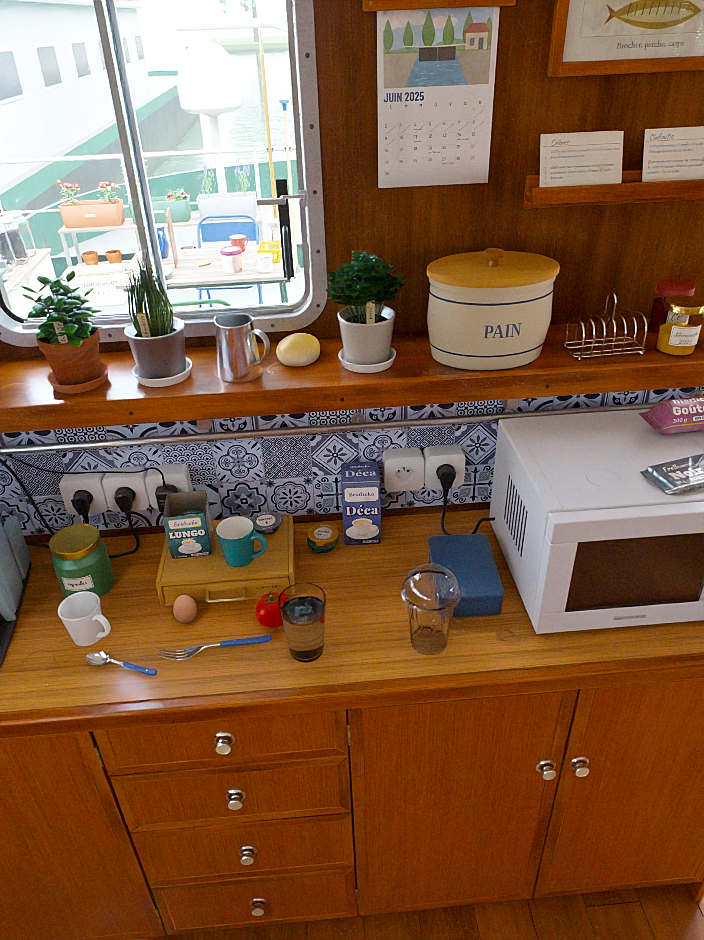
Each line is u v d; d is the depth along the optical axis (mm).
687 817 1472
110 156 5461
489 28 1198
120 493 1382
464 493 1523
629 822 1465
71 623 1198
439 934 1645
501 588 1253
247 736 1214
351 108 1252
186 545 1325
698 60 1238
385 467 1422
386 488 1450
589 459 1223
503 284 1224
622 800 1417
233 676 1174
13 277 4538
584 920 1660
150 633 1263
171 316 1295
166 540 1389
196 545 1328
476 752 1290
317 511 1519
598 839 1493
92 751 1202
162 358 1288
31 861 1372
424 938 1639
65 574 1294
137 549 1453
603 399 1421
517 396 1326
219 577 1292
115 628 1277
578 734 1283
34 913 1479
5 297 2031
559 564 1125
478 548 1348
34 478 1418
